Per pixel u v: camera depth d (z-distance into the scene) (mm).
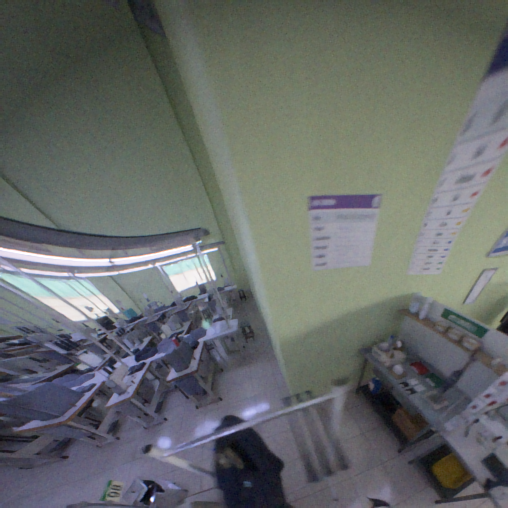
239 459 731
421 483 1662
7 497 1891
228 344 3928
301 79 553
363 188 761
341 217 841
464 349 1110
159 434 2363
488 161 881
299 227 831
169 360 1892
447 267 1329
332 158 659
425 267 1277
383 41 582
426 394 1369
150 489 1514
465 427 1165
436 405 1288
